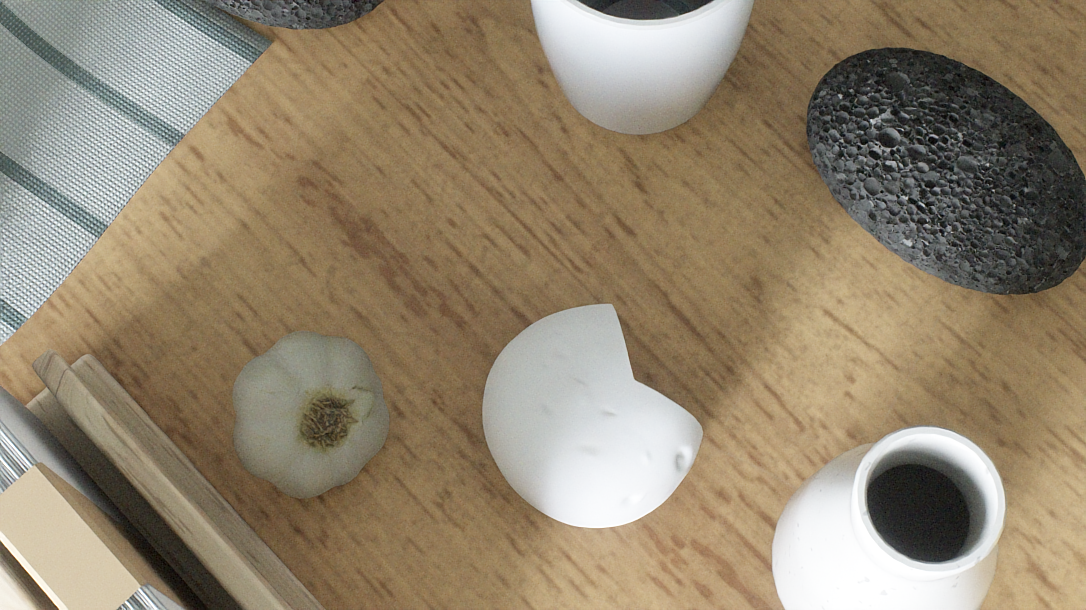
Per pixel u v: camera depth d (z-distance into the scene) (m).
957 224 0.520
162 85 0.582
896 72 0.538
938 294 0.548
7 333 0.555
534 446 0.498
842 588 0.443
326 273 0.558
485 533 0.528
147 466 0.451
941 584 0.429
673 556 0.523
